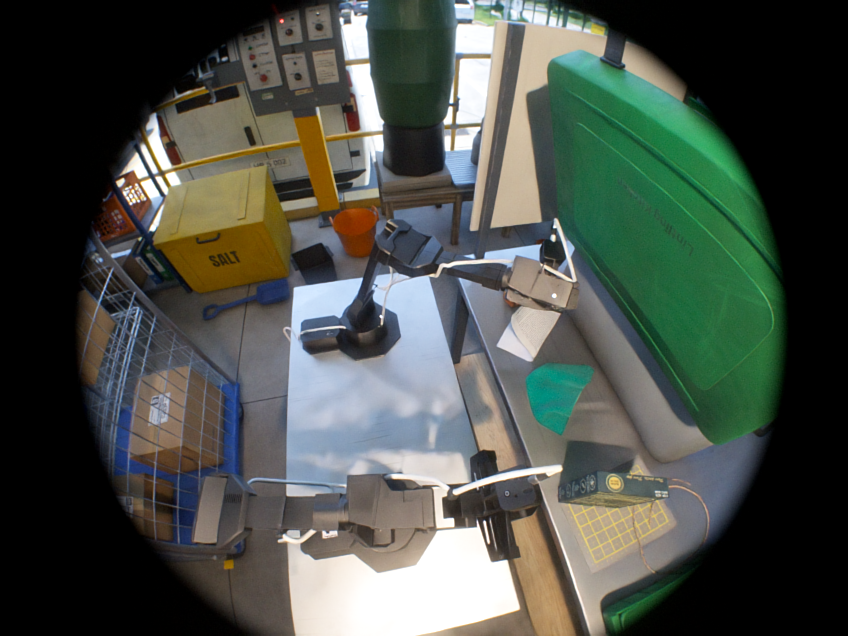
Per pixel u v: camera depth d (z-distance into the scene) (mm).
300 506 379
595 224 574
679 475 666
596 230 582
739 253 271
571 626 964
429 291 1068
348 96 1827
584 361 846
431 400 842
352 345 929
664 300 452
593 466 687
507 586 600
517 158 824
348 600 581
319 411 820
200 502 372
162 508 1089
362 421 806
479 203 922
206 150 2586
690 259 354
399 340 951
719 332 350
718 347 362
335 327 877
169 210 1771
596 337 827
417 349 934
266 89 1664
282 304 2051
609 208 497
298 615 557
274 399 1668
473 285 1003
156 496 1078
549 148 816
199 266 1908
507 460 1331
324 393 849
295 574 604
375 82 1570
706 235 309
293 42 1455
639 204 410
